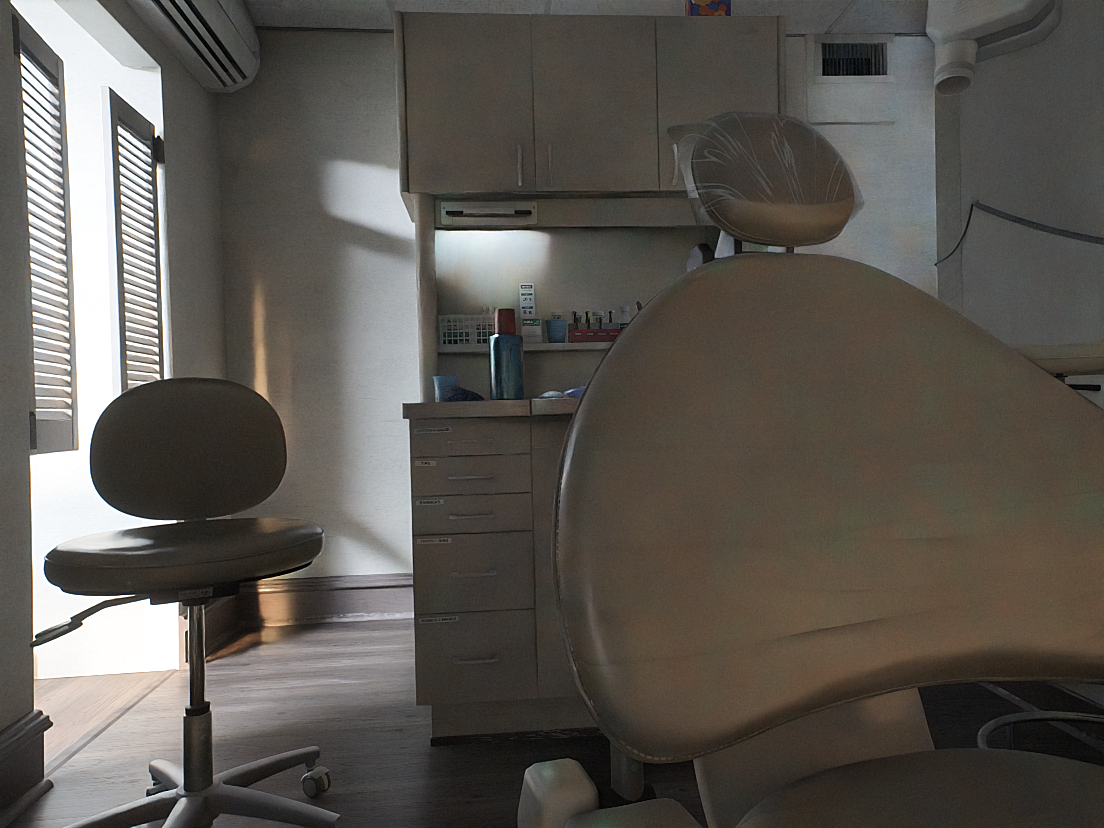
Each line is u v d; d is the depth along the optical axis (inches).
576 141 83.72
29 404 73.33
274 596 124.92
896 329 30.80
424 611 75.25
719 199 31.14
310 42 126.40
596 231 95.98
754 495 24.95
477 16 82.89
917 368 30.04
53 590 102.73
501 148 83.06
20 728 68.92
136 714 88.80
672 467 24.38
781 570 23.95
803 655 23.07
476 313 94.75
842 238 133.61
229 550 53.65
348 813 64.95
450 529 75.48
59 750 80.08
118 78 103.56
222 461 67.16
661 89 84.49
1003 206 85.77
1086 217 74.39
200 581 52.48
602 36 83.98
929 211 134.86
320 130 126.48
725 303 29.32
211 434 66.60
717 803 29.08
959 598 25.47
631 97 84.22
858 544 25.33
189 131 112.97
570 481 23.30
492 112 82.99
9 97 71.13
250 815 57.54
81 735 83.60
